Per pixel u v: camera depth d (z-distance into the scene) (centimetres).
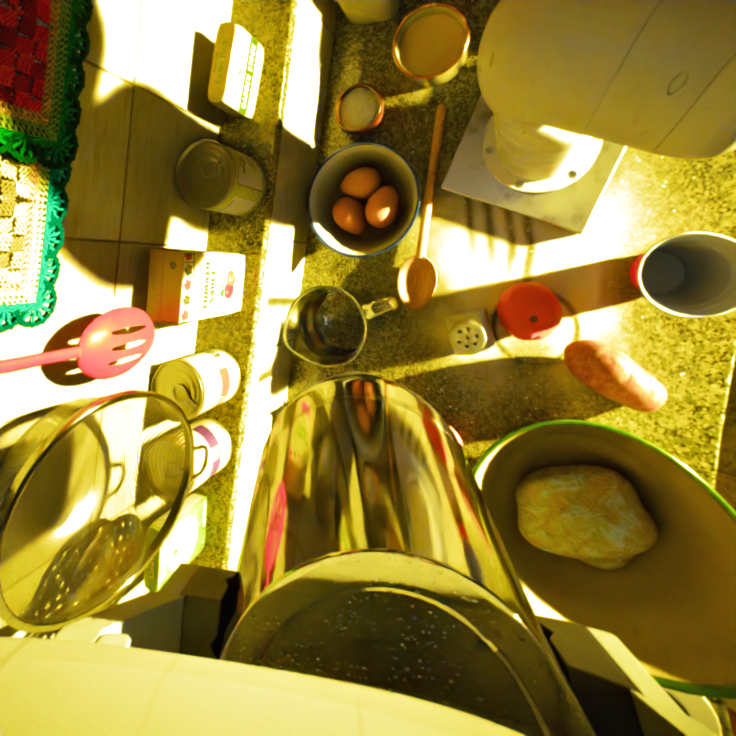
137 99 46.2
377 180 62.9
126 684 6.8
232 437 59.5
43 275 35.3
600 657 9.9
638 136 31.2
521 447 57.8
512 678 8.4
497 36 32.3
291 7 55.2
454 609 8.6
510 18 31.5
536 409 60.3
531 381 60.4
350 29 68.8
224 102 51.6
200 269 49.5
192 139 54.8
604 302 57.1
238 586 10.6
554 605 54.4
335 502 10.8
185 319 48.1
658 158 54.9
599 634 10.6
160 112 49.4
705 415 53.9
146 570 53.7
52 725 6.3
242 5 57.6
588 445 55.9
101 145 43.1
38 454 33.2
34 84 31.6
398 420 16.4
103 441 46.9
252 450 65.1
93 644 7.6
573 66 30.2
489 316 62.1
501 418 61.9
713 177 53.2
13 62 30.1
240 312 58.7
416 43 62.3
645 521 51.8
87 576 41.6
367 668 8.7
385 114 67.0
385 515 10.0
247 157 54.7
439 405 64.9
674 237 45.7
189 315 48.6
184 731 6.2
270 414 68.9
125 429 51.7
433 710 6.8
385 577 8.7
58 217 35.6
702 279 50.6
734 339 52.9
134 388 52.0
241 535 65.9
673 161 54.4
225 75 51.0
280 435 18.6
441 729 6.5
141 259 49.9
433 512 10.6
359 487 11.3
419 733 6.4
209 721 6.3
